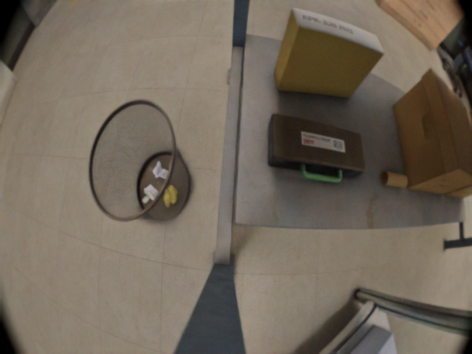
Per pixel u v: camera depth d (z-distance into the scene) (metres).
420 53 1.129
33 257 0.513
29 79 0.727
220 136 0.712
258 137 0.498
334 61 0.414
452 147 0.295
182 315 0.566
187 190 0.627
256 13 0.894
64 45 0.798
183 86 0.750
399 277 0.640
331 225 0.463
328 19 0.348
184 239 0.624
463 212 0.535
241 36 0.557
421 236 0.694
